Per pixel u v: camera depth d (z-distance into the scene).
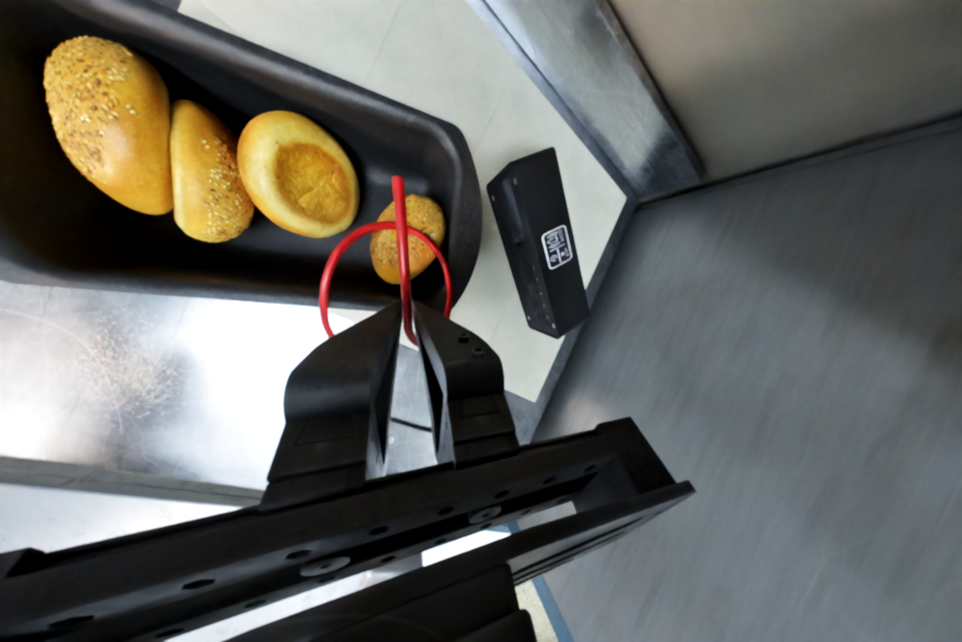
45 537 0.247
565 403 0.360
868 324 0.165
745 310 0.223
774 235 0.225
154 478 0.293
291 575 0.060
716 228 0.271
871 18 0.154
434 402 0.105
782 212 0.227
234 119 0.178
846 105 0.191
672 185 0.309
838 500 0.150
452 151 0.183
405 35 0.216
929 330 0.146
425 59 0.224
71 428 0.182
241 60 0.134
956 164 0.159
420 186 0.239
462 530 0.075
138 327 0.186
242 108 0.169
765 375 0.197
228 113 0.175
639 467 0.073
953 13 0.140
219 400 0.212
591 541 0.062
